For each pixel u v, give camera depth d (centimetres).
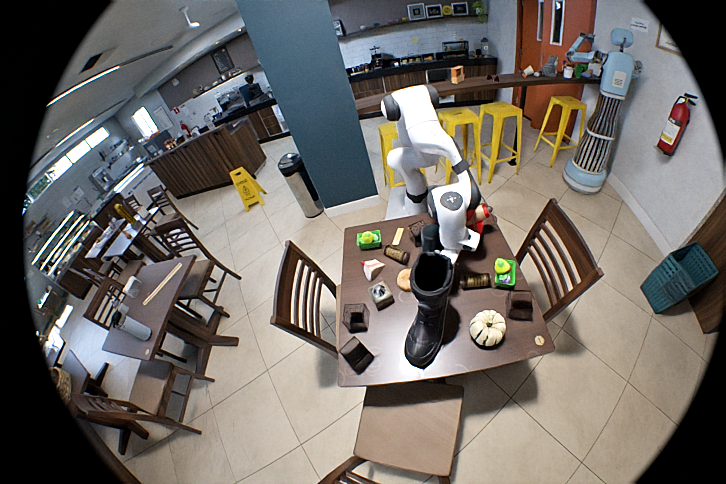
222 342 163.4
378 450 74.5
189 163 342.4
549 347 63.4
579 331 120.2
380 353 76.4
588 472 66.0
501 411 105.2
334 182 221.3
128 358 170.3
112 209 346.4
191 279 165.7
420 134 67.2
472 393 116.4
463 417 108.6
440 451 70.1
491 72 340.6
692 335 81.5
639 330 103.9
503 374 118.8
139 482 82.9
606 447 70.6
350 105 170.5
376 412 85.4
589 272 65.1
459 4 295.2
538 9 203.9
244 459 106.4
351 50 384.4
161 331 101.1
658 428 61.0
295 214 269.5
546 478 73.1
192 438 115.6
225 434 118.4
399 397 88.0
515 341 68.2
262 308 188.0
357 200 241.3
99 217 315.9
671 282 90.6
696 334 80.0
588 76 163.2
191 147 315.7
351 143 195.0
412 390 89.0
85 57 102.4
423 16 318.9
